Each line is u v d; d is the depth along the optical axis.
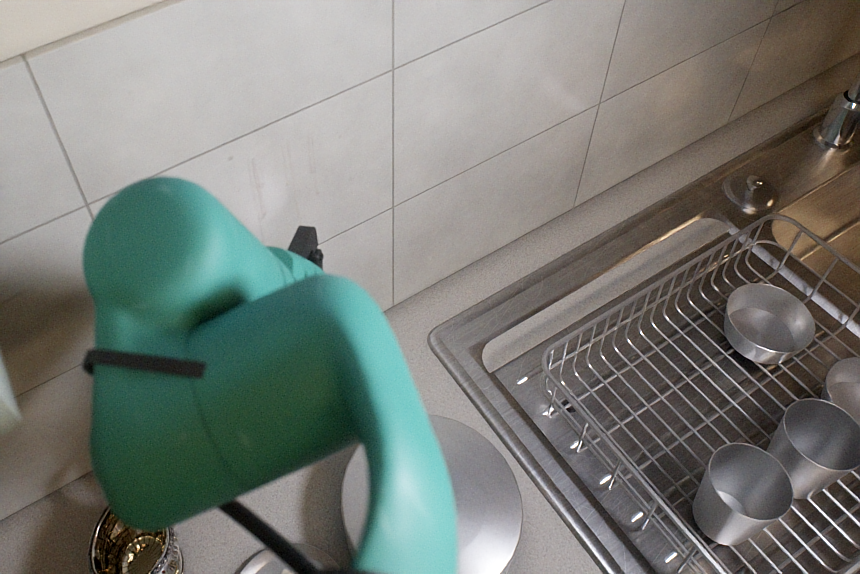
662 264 1.031
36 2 0.530
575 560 0.796
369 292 0.967
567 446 0.881
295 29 0.646
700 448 0.867
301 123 0.719
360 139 0.776
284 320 0.329
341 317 0.321
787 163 1.129
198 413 0.321
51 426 0.811
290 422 0.317
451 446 0.816
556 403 0.913
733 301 0.947
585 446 0.868
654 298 0.999
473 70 0.798
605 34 0.878
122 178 0.651
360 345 0.310
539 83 0.872
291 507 0.856
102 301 0.361
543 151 0.968
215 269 0.359
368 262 0.923
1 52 0.540
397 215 0.893
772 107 1.211
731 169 1.129
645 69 0.970
